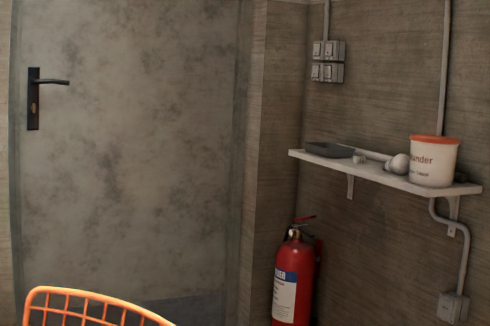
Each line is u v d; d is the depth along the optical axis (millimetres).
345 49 1923
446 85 1505
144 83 2058
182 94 2129
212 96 2184
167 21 2054
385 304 1758
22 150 1903
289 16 2095
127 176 2089
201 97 2165
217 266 2318
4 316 1810
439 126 1511
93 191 2041
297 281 2001
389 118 1730
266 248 2222
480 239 1405
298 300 2014
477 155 1413
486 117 1381
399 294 1697
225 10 2145
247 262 2241
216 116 2205
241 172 2254
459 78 1460
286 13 2087
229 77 2201
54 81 1849
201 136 2192
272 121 2138
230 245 2288
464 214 1457
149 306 2214
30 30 1844
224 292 2342
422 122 1598
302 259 1992
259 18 2100
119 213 2099
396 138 1703
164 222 2184
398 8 1667
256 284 2230
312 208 2140
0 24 1657
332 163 1662
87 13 1921
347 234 1942
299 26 2120
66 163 1981
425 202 1594
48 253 2002
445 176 1344
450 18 1463
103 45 1967
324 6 1989
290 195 2228
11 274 1802
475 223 1422
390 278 1736
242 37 2158
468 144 1440
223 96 2204
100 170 2040
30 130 1904
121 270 2139
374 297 1808
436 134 1522
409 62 1637
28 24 1837
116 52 1992
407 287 1664
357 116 1877
